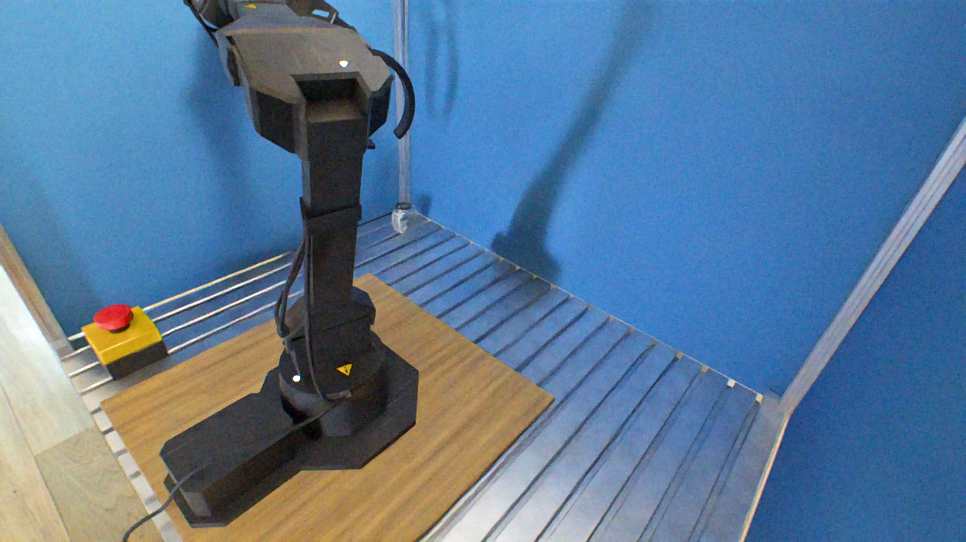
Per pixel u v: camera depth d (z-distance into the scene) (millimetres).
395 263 910
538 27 707
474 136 877
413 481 535
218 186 752
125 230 677
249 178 786
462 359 700
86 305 679
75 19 546
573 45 682
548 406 648
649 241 726
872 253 546
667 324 764
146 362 646
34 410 1479
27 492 1272
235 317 745
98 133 606
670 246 707
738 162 600
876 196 522
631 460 594
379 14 842
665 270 728
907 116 480
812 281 599
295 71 305
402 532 488
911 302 378
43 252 615
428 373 671
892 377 325
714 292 690
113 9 567
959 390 220
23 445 1381
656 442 634
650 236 722
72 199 615
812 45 507
